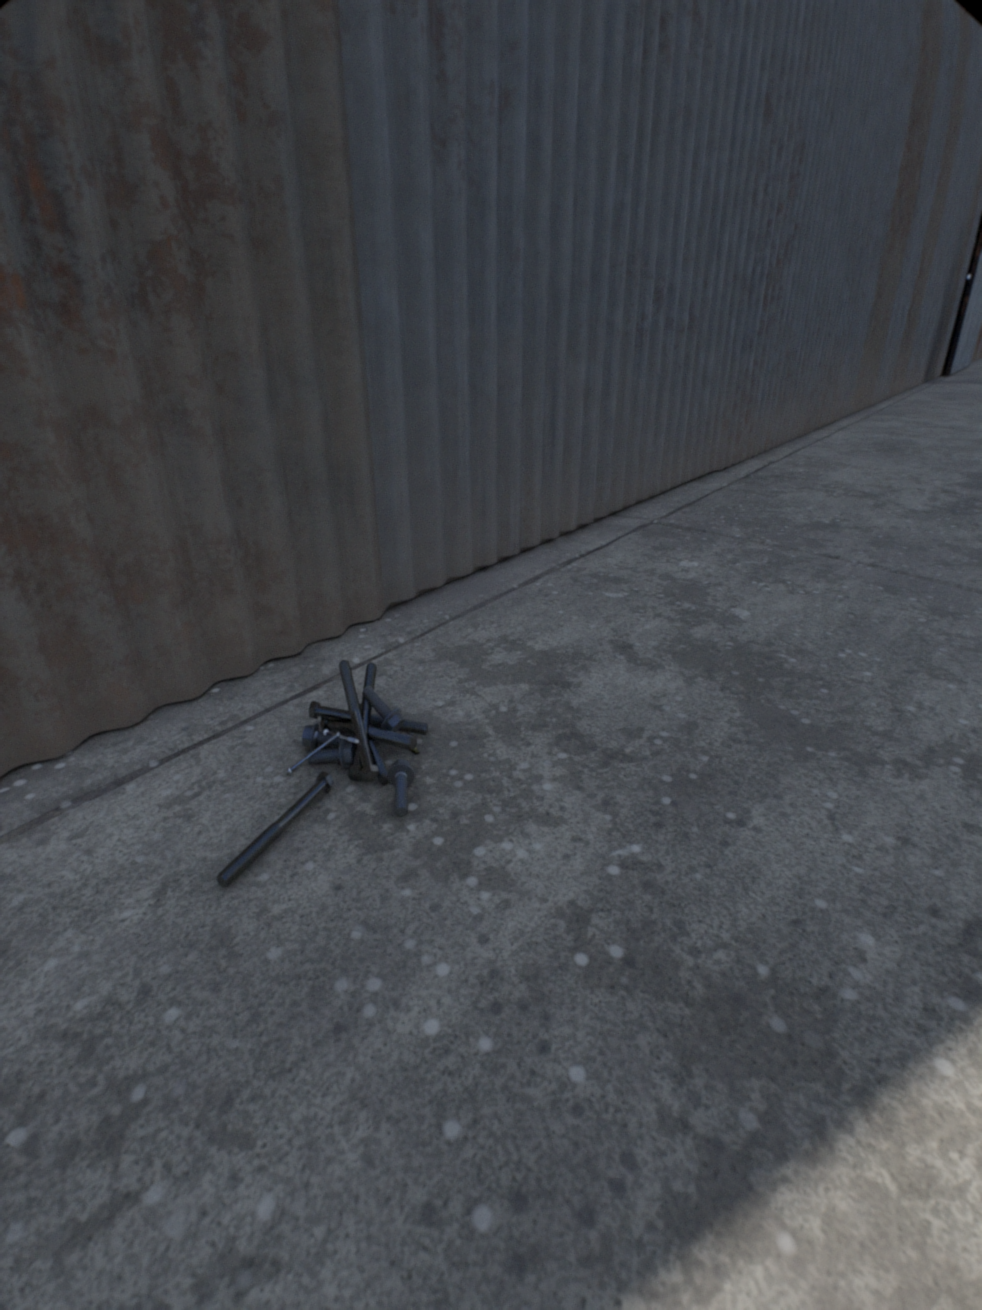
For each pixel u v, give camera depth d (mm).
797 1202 292
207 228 631
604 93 1084
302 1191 300
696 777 588
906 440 2619
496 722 684
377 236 783
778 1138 316
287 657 843
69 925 446
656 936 429
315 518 816
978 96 4916
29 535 576
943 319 6428
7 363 526
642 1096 336
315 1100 337
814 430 2999
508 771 603
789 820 531
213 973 409
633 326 1347
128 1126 327
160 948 427
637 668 792
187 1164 311
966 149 4891
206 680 752
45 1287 266
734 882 471
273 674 799
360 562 899
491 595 1049
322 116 689
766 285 1964
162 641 696
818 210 2175
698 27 1273
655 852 501
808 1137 316
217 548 715
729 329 1811
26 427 548
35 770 618
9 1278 268
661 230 1367
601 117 1097
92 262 550
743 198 1679
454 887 473
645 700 719
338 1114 331
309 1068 353
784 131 1759
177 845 519
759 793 564
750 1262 272
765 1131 319
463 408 979
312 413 767
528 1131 322
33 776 609
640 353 1417
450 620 961
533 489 1199
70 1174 307
